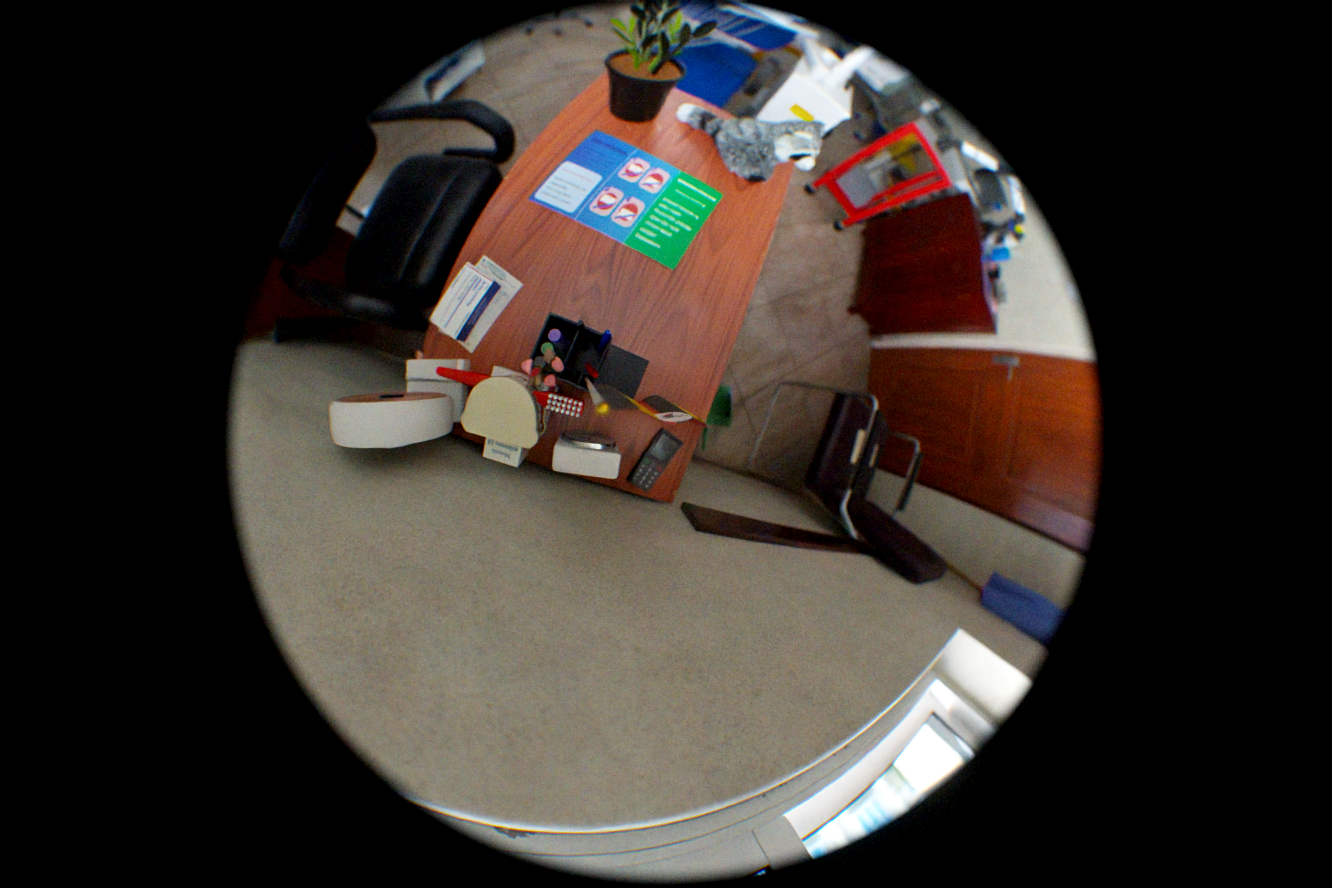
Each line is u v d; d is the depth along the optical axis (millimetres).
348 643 58
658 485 524
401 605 112
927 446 1123
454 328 334
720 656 200
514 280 375
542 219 359
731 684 167
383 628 87
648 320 452
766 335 1317
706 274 458
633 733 107
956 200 553
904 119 827
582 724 103
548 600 199
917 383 1196
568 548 289
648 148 362
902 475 1274
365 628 76
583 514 384
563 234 377
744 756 98
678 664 179
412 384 337
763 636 241
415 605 120
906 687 155
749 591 331
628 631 201
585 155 335
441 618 125
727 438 1382
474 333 377
